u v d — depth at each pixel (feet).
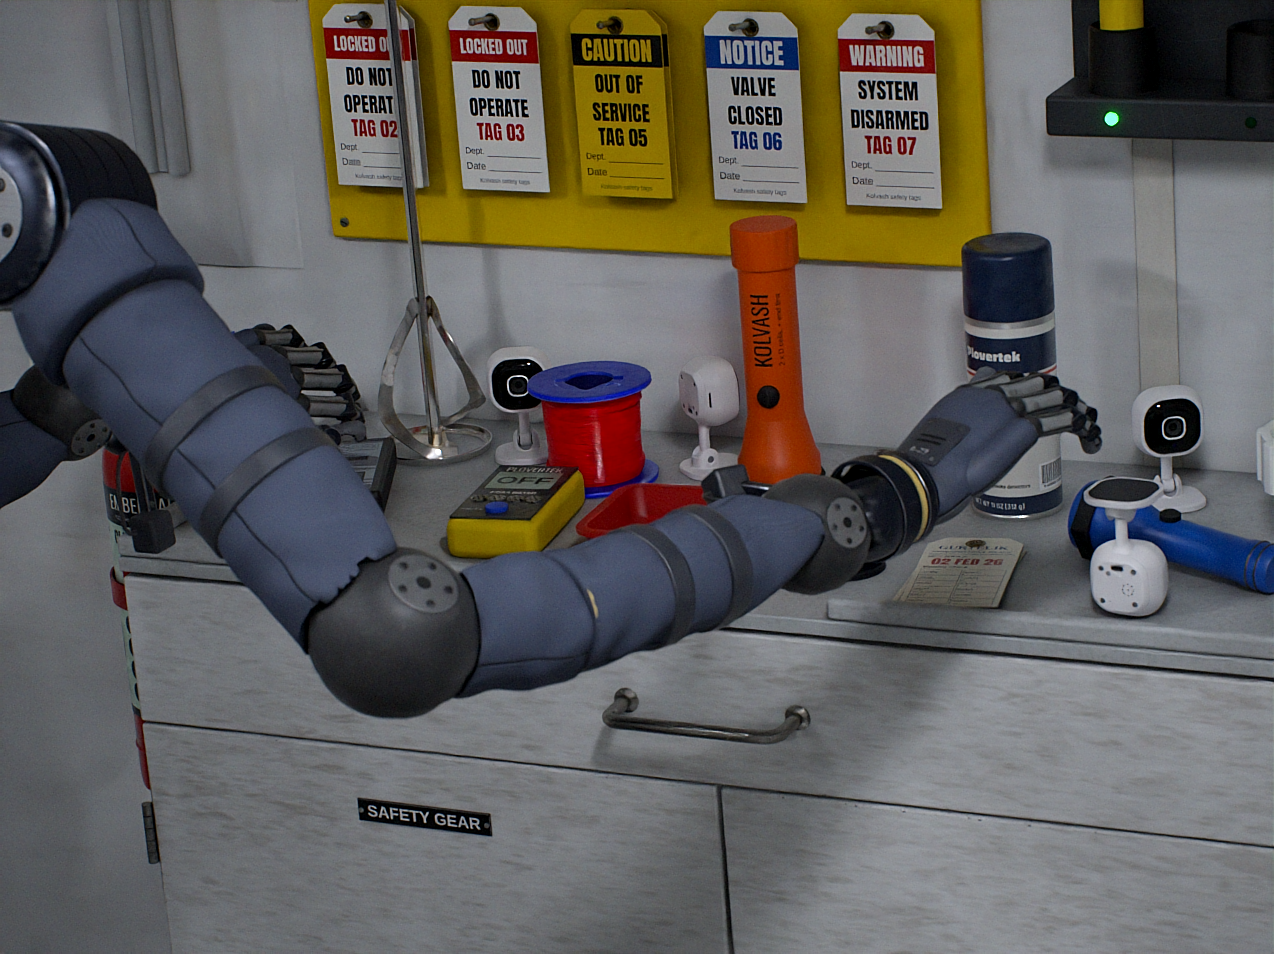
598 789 8.879
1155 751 8.240
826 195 9.403
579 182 9.681
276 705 9.189
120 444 8.629
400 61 9.511
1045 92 9.117
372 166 9.820
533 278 9.876
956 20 9.108
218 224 10.086
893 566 8.775
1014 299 8.826
